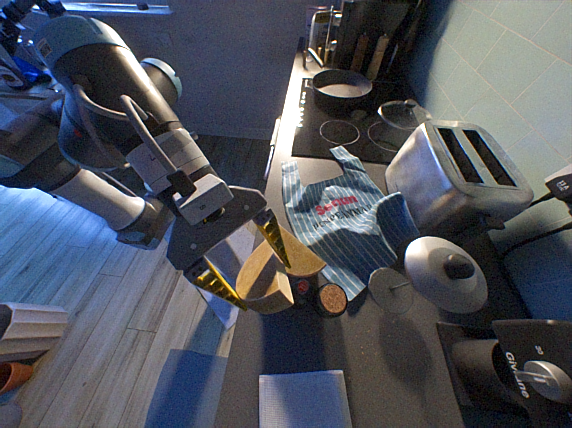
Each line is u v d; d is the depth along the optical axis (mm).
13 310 934
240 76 1615
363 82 890
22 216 1554
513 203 326
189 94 1803
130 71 157
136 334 1114
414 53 939
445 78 708
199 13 1310
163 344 1088
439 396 325
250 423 306
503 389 316
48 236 1457
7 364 961
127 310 1182
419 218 419
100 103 149
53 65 141
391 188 538
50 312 1078
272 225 255
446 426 306
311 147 675
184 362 1037
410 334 374
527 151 427
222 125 2048
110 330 1124
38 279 1282
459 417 311
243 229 1484
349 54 959
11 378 914
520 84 456
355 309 398
